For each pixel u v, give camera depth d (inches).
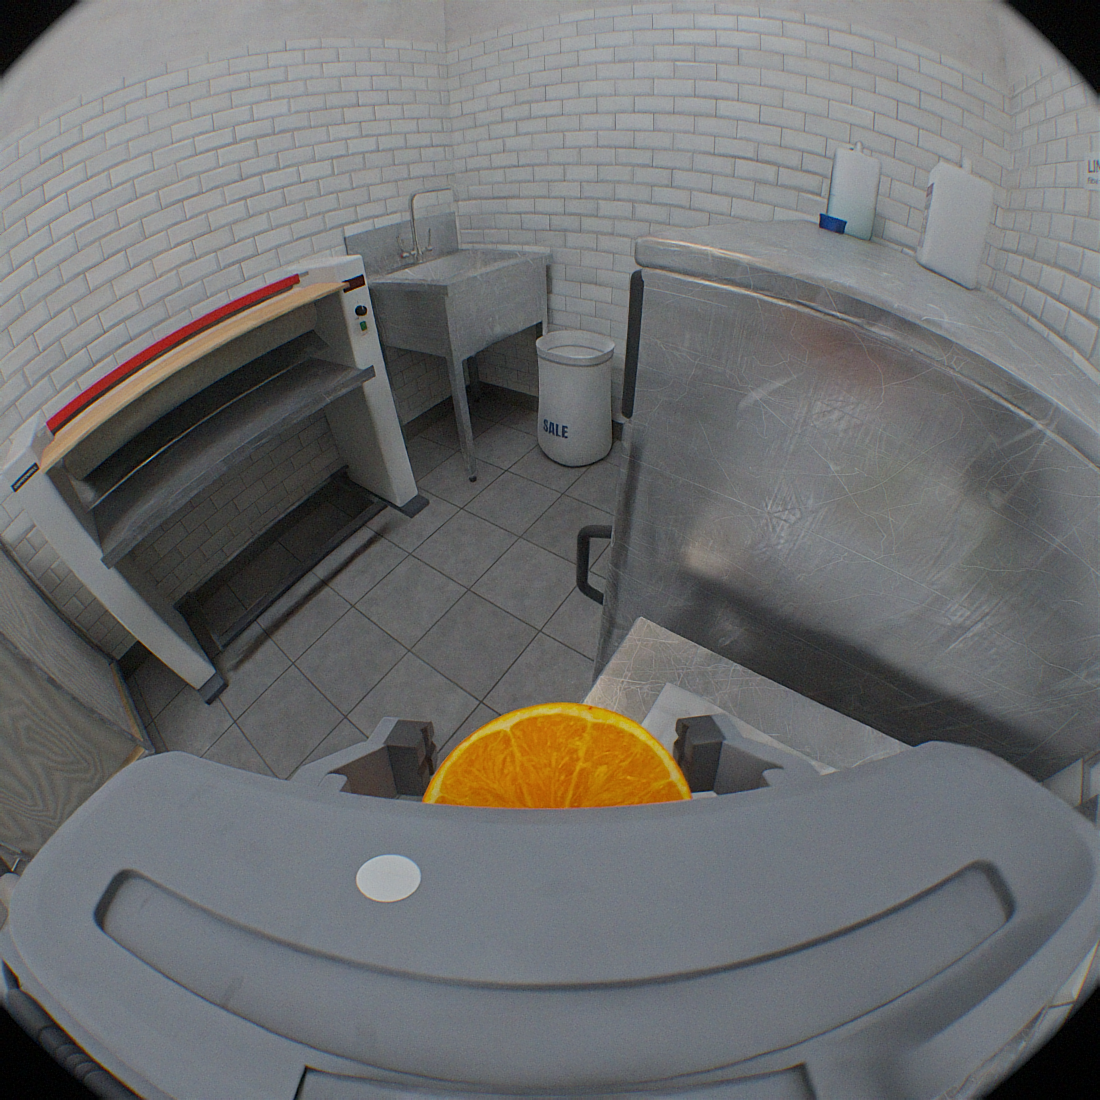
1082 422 4.03
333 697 48.40
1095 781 5.13
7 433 22.57
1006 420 5.63
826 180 34.03
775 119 31.67
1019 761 8.85
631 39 31.07
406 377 77.98
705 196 45.05
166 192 27.36
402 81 41.35
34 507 21.82
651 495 13.80
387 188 53.35
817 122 28.81
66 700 25.18
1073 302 11.34
